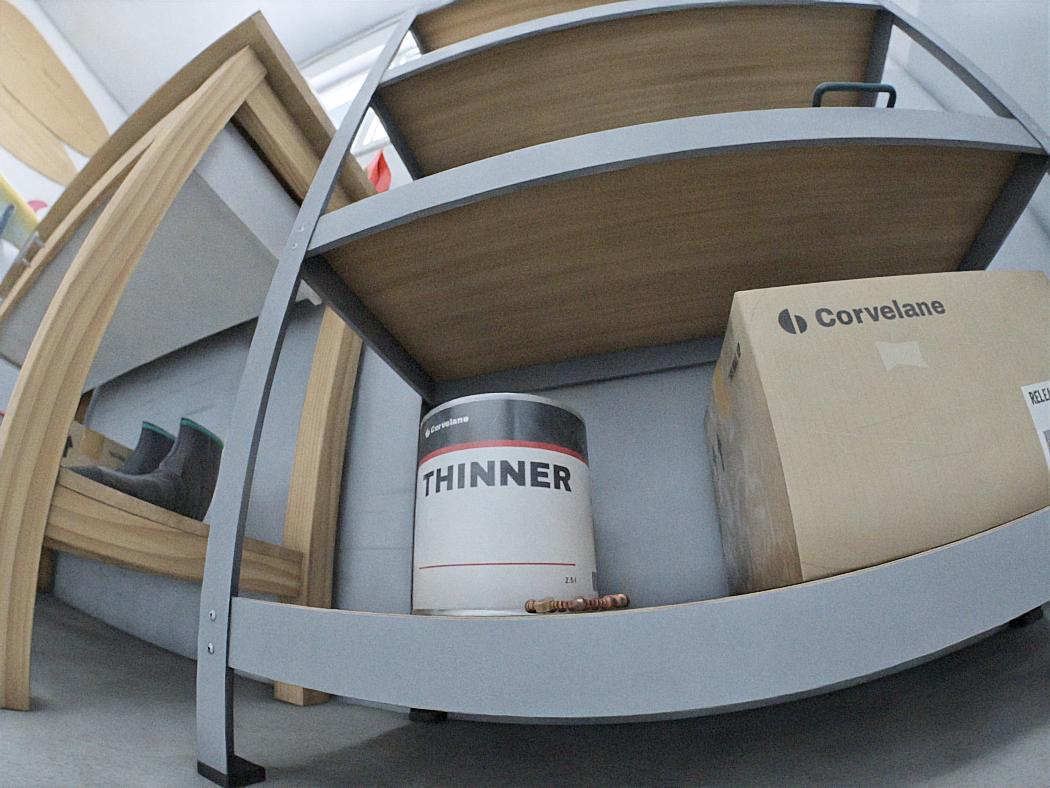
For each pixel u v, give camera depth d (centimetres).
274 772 24.0
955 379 23.2
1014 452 19.8
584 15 49.2
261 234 61.8
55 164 145.5
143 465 53.7
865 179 35.7
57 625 47.9
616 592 52.6
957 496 20.3
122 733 20.6
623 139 33.8
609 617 19.6
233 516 27.7
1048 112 39.2
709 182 38.5
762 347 28.0
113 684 31.5
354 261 46.3
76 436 53.8
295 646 22.7
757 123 31.2
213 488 59.0
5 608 16.3
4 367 125.3
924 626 14.8
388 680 20.7
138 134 55.8
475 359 65.7
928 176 33.6
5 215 99.8
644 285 52.2
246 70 48.9
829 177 36.3
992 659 26.6
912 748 18.4
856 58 50.4
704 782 24.4
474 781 28.3
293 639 22.9
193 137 40.9
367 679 20.9
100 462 58.1
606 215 42.6
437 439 36.6
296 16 176.6
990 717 16.4
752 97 61.0
